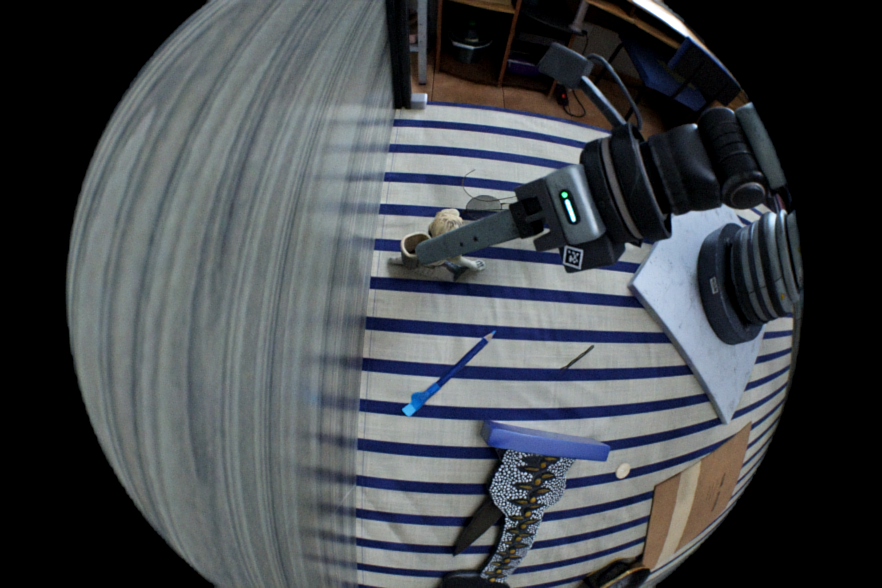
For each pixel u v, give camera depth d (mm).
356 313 314
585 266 196
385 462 333
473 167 407
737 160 97
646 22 705
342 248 248
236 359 107
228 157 89
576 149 419
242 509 95
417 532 315
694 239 379
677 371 357
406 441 339
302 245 168
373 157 323
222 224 93
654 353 362
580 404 349
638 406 348
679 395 350
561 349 362
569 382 355
